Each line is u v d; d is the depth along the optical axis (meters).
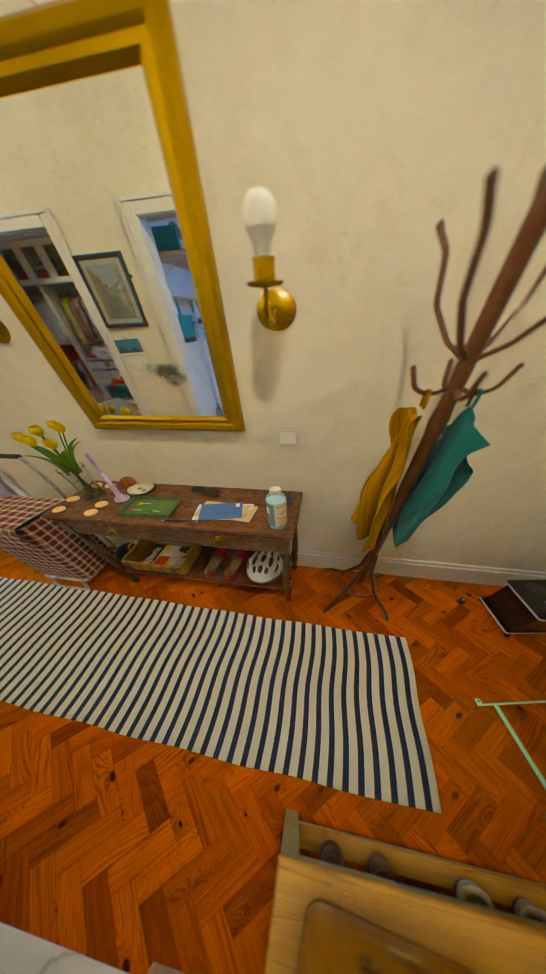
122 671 1.163
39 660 1.217
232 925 0.666
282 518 0.836
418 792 0.831
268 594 1.471
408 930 0.445
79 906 0.697
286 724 0.985
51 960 0.638
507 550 1.213
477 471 0.892
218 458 1.031
